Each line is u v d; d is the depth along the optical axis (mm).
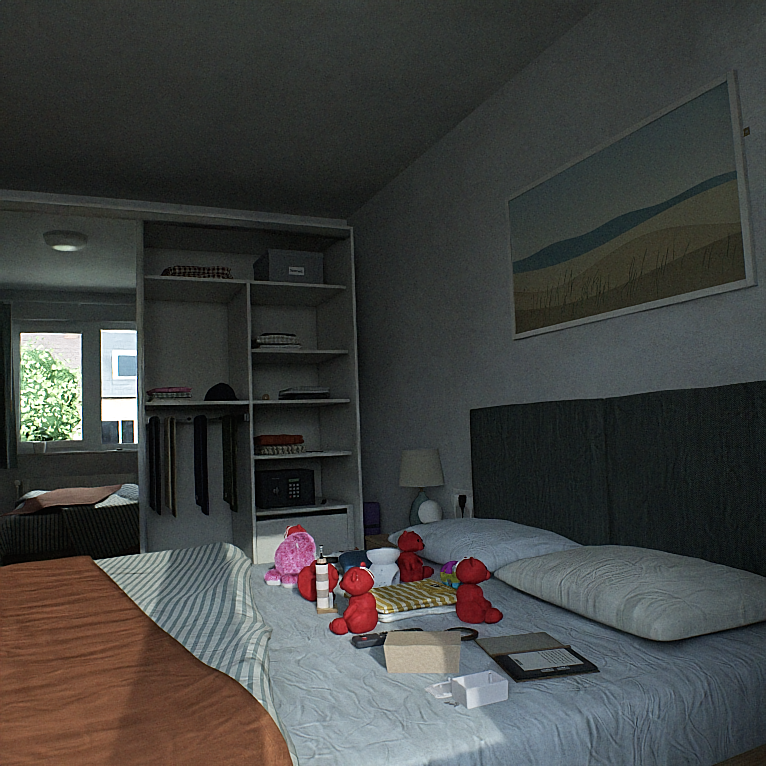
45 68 2445
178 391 3455
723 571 1484
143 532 3158
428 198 3374
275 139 3182
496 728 1015
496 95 2790
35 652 1203
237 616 1455
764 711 1222
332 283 4000
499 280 2789
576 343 2344
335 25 2282
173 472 3470
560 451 2308
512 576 1785
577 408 2234
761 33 1647
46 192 3706
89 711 932
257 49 2408
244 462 3630
